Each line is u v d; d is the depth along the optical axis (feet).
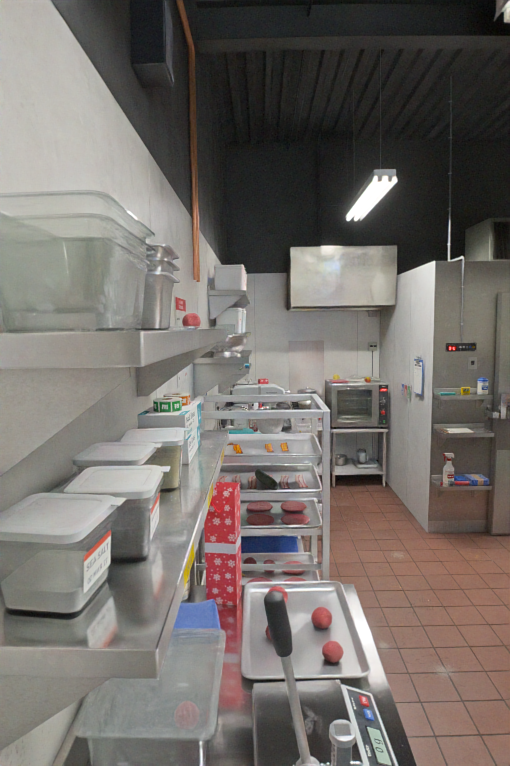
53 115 2.975
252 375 19.044
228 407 10.659
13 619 1.791
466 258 15.979
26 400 1.720
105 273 2.710
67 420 1.725
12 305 2.480
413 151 17.951
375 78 13.247
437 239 18.299
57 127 3.037
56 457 2.994
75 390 1.712
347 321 18.726
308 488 5.857
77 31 3.357
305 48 10.311
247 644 4.334
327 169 17.030
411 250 18.368
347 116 16.021
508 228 14.237
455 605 9.931
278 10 10.043
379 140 17.951
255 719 3.211
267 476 5.909
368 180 11.219
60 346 1.504
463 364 12.948
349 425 17.230
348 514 15.006
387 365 17.722
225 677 3.949
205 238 11.269
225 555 4.973
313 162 18.077
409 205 18.179
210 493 3.317
